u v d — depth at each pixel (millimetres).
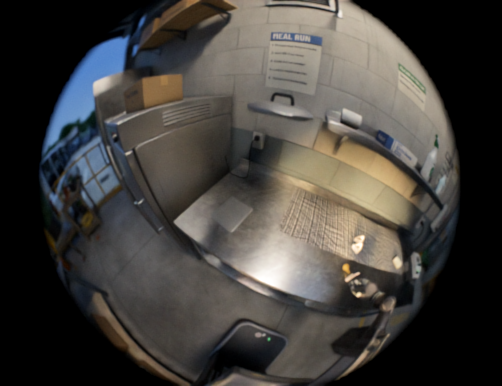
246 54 534
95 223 1002
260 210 729
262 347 455
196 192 834
